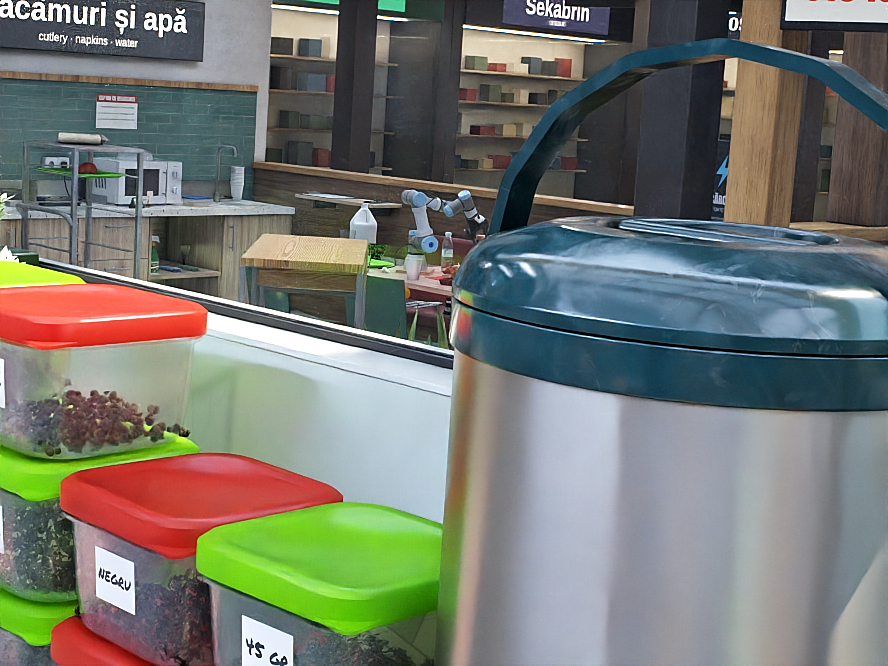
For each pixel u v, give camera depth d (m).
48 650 1.046
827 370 0.586
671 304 0.589
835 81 0.636
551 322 0.611
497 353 0.636
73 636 0.909
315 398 1.077
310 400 1.081
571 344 0.605
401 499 1.023
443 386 0.987
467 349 0.659
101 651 0.888
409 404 1.012
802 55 0.652
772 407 0.586
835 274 0.607
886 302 0.600
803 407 0.587
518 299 0.625
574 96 0.732
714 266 0.603
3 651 1.042
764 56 0.658
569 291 0.609
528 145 0.754
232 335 1.135
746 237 0.674
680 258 0.611
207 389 1.164
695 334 0.584
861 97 0.628
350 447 1.055
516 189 0.768
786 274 0.600
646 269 0.603
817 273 0.605
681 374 0.587
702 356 0.585
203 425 1.170
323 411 1.072
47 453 0.937
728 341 0.582
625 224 0.718
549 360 0.613
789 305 0.586
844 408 0.591
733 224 0.744
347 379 1.052
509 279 0.634
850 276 0.608
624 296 0.597
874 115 0.624
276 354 1.104
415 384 1.004
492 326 0.638
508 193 0.766
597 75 0.722
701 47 0.680
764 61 0.658
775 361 0.583
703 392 0.587
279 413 1.106
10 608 0.955
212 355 1.156
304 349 1.087
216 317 1.205
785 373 0.584
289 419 1.098
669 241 0.630
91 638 0.911
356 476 1.053
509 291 0.631
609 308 0.597
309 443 1.085
